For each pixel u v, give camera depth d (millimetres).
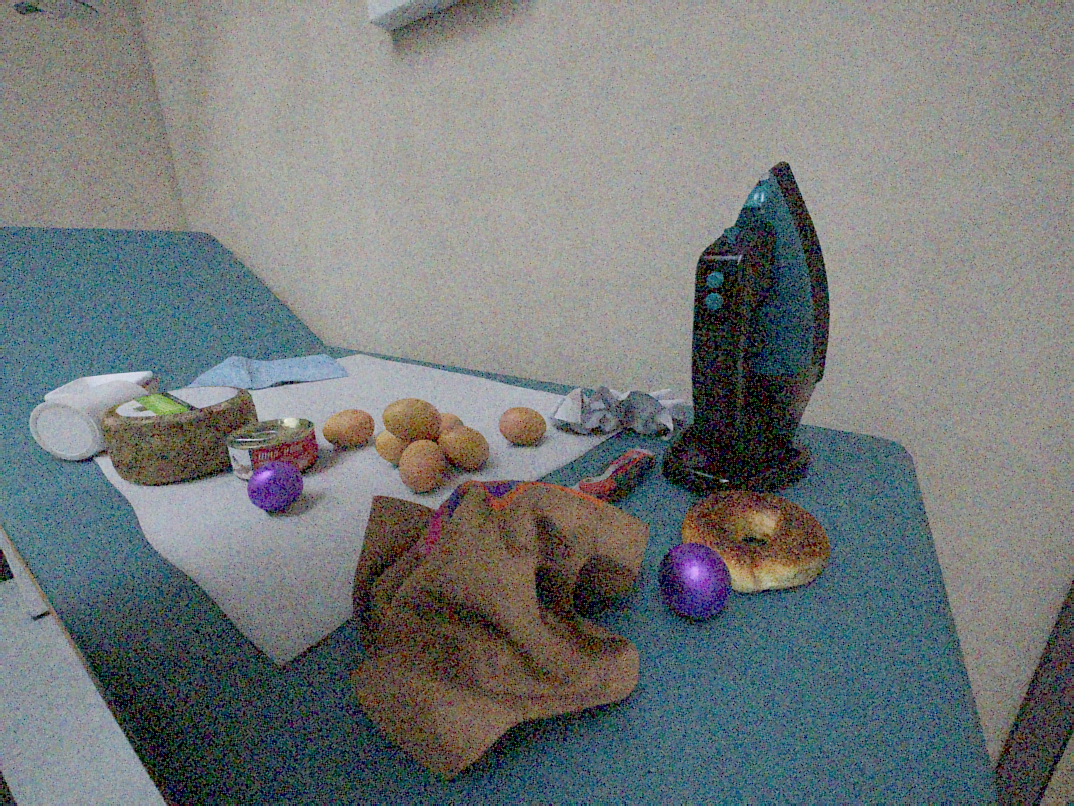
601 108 682
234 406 469
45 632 1139
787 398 435
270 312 1186
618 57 650
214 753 207
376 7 805
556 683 226
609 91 669
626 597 292
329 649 258
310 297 1249
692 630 267
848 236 557
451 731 182
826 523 370
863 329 573
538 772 195
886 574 312
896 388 570
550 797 186
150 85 1417
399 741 193
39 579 340
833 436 544
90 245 1105
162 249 1207
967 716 221
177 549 345
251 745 208
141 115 1411
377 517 290
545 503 264
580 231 753
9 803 286
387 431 463
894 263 540
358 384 787
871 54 504
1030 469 520
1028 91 449
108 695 276
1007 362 507
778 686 232
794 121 557
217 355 996
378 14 807
